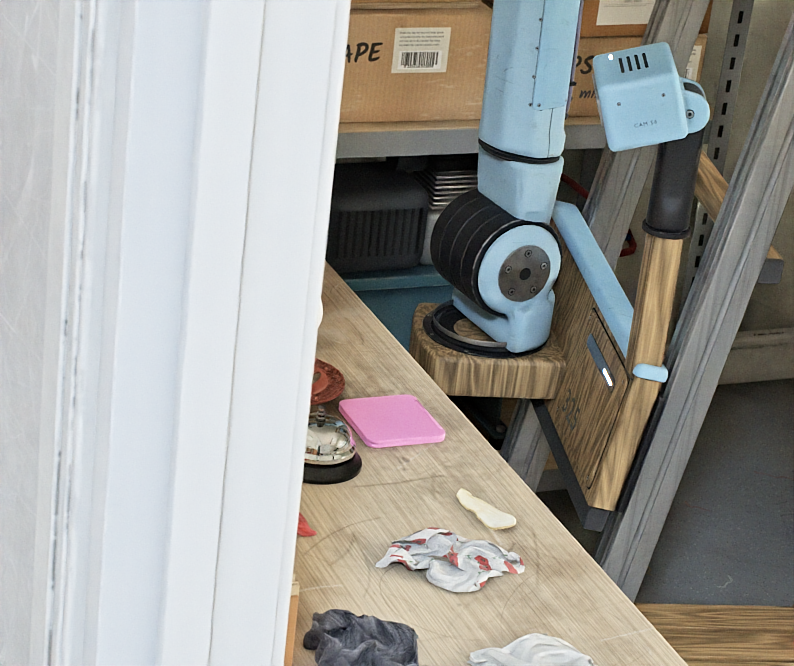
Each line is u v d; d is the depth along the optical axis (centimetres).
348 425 212.4
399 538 193.7
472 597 186.0
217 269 114.4
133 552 121.2
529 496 203.4
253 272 116.7
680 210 225.2
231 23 108.9
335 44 113.6
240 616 125.9
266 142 113.8
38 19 127.9
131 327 115.3
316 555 189.5
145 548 121.4
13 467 141.5
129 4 108.9
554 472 375.9
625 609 187.0
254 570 124.9
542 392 256.6
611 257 273.4
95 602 122.6
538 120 245.9
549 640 180.2
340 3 112.7
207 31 108.8
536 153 247.7
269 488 122.9
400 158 358.4
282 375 120.1
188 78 110.6
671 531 381.0
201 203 112.4
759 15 405.3
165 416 118.4
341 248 354.1
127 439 118.1
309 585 184.9
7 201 138.1
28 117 131.7
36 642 130.5
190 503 119.9
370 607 182.8
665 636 285.9
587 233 266.0
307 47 112.4
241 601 125.4
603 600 187.9
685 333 232.6
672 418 235.6
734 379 438.5
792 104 222.1
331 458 201.0
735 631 290.0
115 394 116.6
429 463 207.1
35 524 137.1
